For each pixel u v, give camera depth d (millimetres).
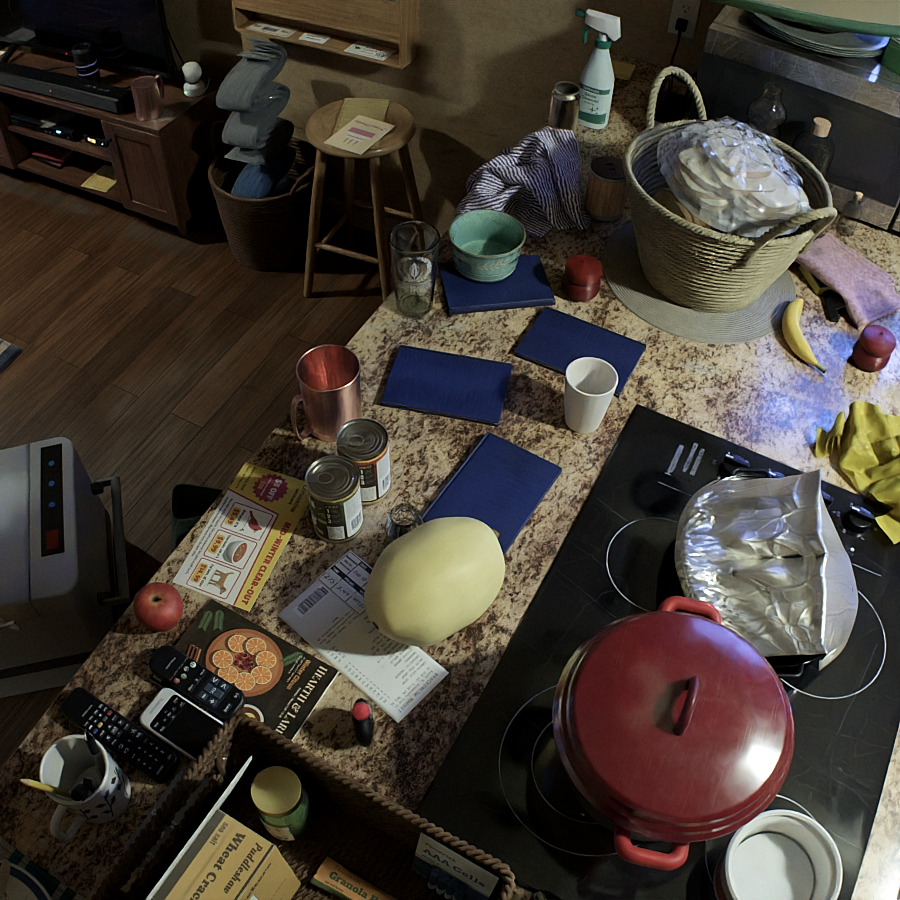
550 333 1493
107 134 2786
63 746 942
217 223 3137
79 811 912
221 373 2670
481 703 1087
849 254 1665
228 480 2420
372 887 924
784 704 908
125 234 3094
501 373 1431
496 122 2536
